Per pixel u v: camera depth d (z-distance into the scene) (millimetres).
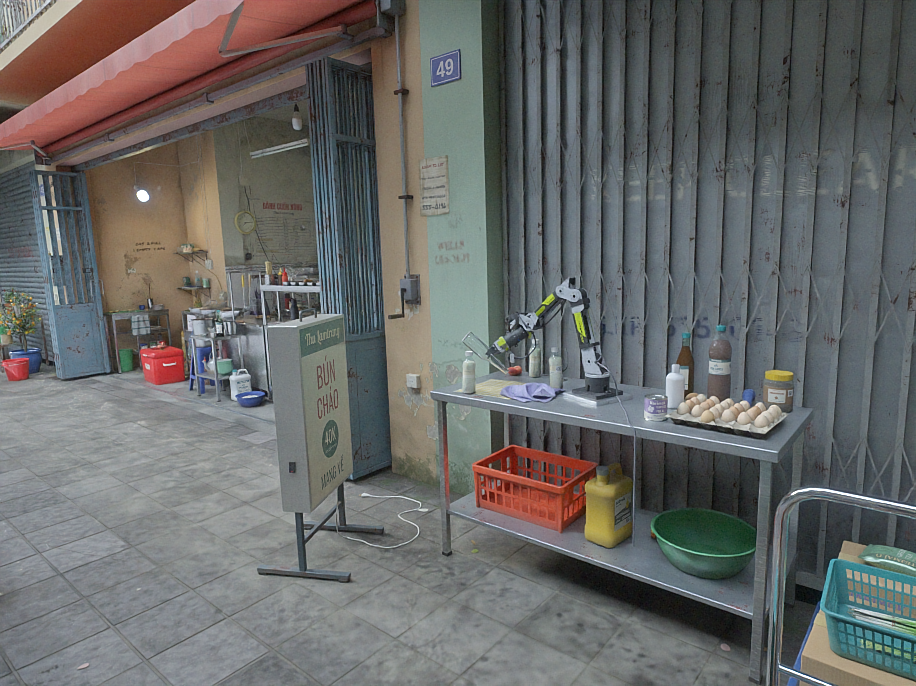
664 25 2372
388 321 3469
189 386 6117
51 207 6571
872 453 2113
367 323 3505
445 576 2447
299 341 2300
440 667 1909
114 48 5120
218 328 5558
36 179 6445
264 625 2161
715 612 2157
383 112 3260
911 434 2032
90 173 7046
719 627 2071
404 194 3186
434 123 3035
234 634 2113
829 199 2092
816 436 2222
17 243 8617
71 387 6459
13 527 3042
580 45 2586
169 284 7858
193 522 3025
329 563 2579
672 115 2377
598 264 2675
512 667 1902
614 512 2187
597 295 2701
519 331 2476
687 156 2384
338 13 3237
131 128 5228
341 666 1932
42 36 4804
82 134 5823
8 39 5416
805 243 2138
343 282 3283
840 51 2013
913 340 1972
